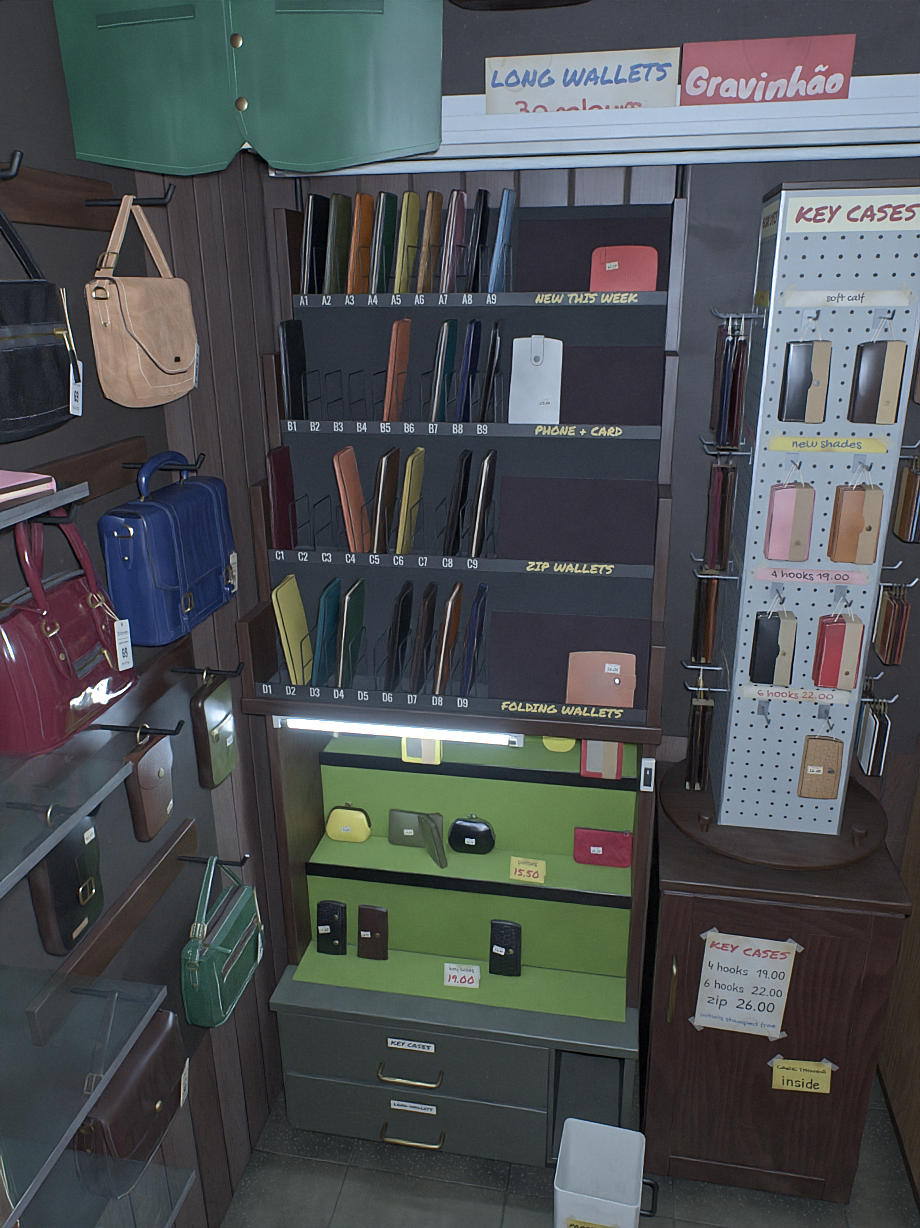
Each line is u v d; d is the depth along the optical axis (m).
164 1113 1.261
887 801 1.881
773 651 1.430
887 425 1.341
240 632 1.515
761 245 1.448
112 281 1.126
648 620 1.480
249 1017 1.845
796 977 1.575
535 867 1.801
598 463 1.525
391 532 1.562
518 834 1.889
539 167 1.406
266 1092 1.963
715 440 1.421
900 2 1.413
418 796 1.901
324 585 1.579
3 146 0.998
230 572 1.333
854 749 1.850
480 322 1.546
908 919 1.859
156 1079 1.230
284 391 1.588
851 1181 1.702
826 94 1.309
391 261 1.656
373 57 1.000
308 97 1.026
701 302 1.614
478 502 1.500
